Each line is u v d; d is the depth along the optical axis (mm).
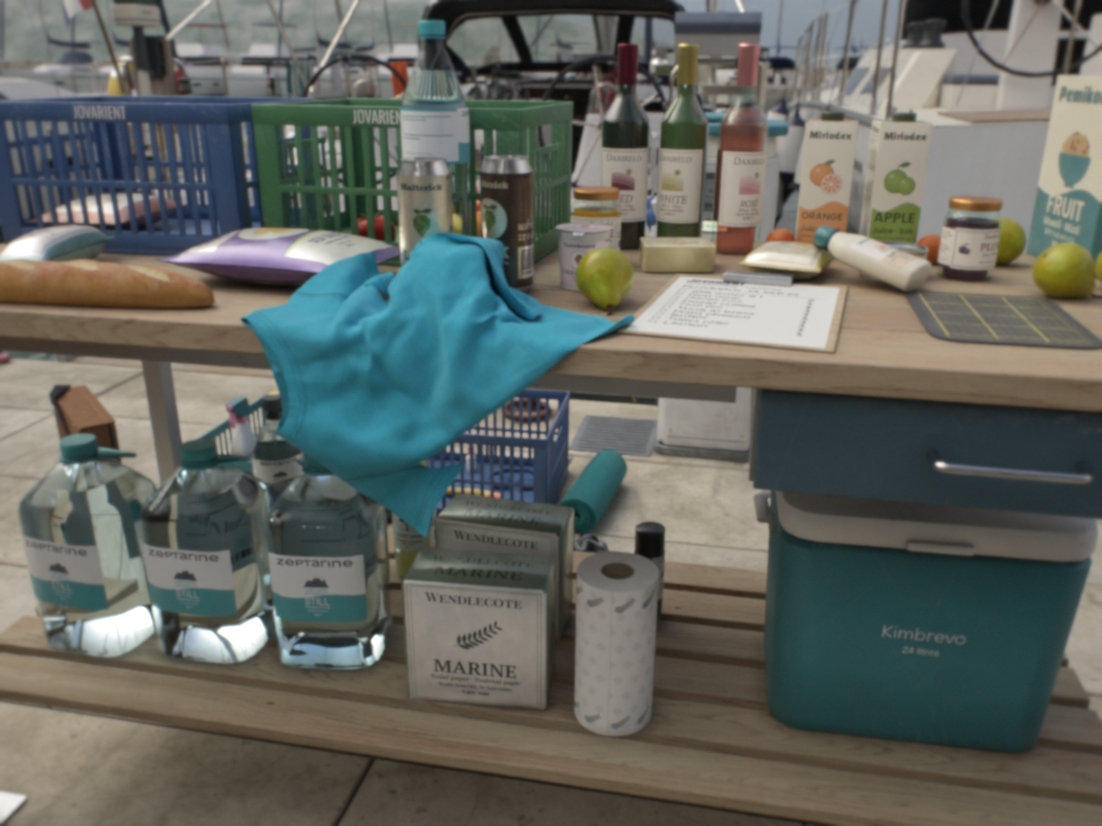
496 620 1317
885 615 1233
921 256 1276
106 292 1108
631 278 1134
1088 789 1223
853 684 1282
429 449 1025
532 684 1348
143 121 1360
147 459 2856
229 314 1099
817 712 1309
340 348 1030
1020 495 958
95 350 1136
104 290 1107
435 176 1113
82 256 1321
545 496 2412
